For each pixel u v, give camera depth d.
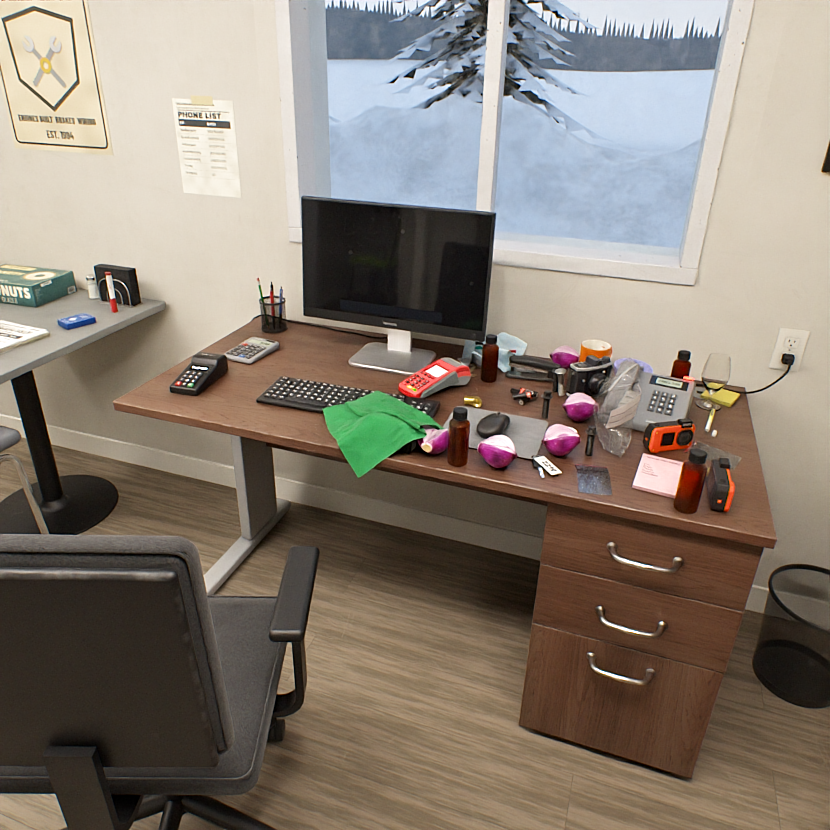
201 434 2.599
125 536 0.821
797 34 1.480
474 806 1.522
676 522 1.279
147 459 2.744
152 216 2.257
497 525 2.302
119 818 1.083
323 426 1.571
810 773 1.610
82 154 2.250
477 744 1.662
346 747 1.647
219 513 2.491
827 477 1.856
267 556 2.279
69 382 2.729
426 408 1.622
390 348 1.976
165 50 1.997
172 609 0.816
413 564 2.258
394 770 1.596
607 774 1.598
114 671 0.876
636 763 1.624
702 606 1.359
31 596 0.804
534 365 1.807
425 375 1.740
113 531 2.383
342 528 2.425
